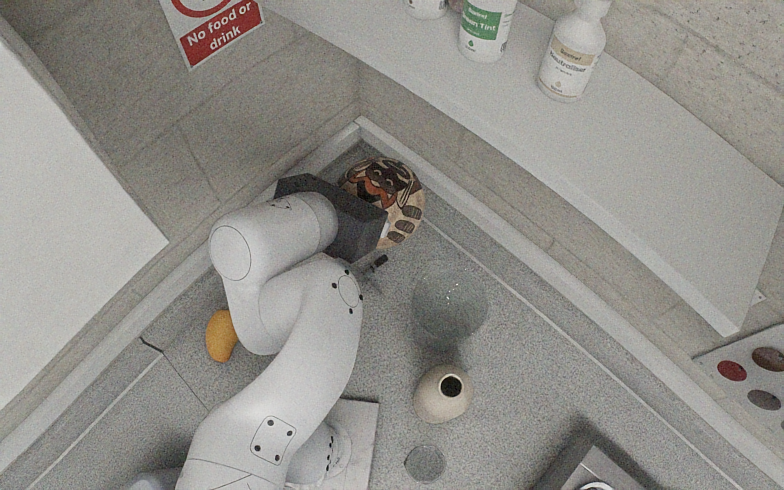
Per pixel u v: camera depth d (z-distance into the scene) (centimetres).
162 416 80.9
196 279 83.9
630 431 80.5
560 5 41.6
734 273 30.6
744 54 30.3
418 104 74.9
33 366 20.0
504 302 92.7
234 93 60.5
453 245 98.2
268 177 81.6
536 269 79.9
